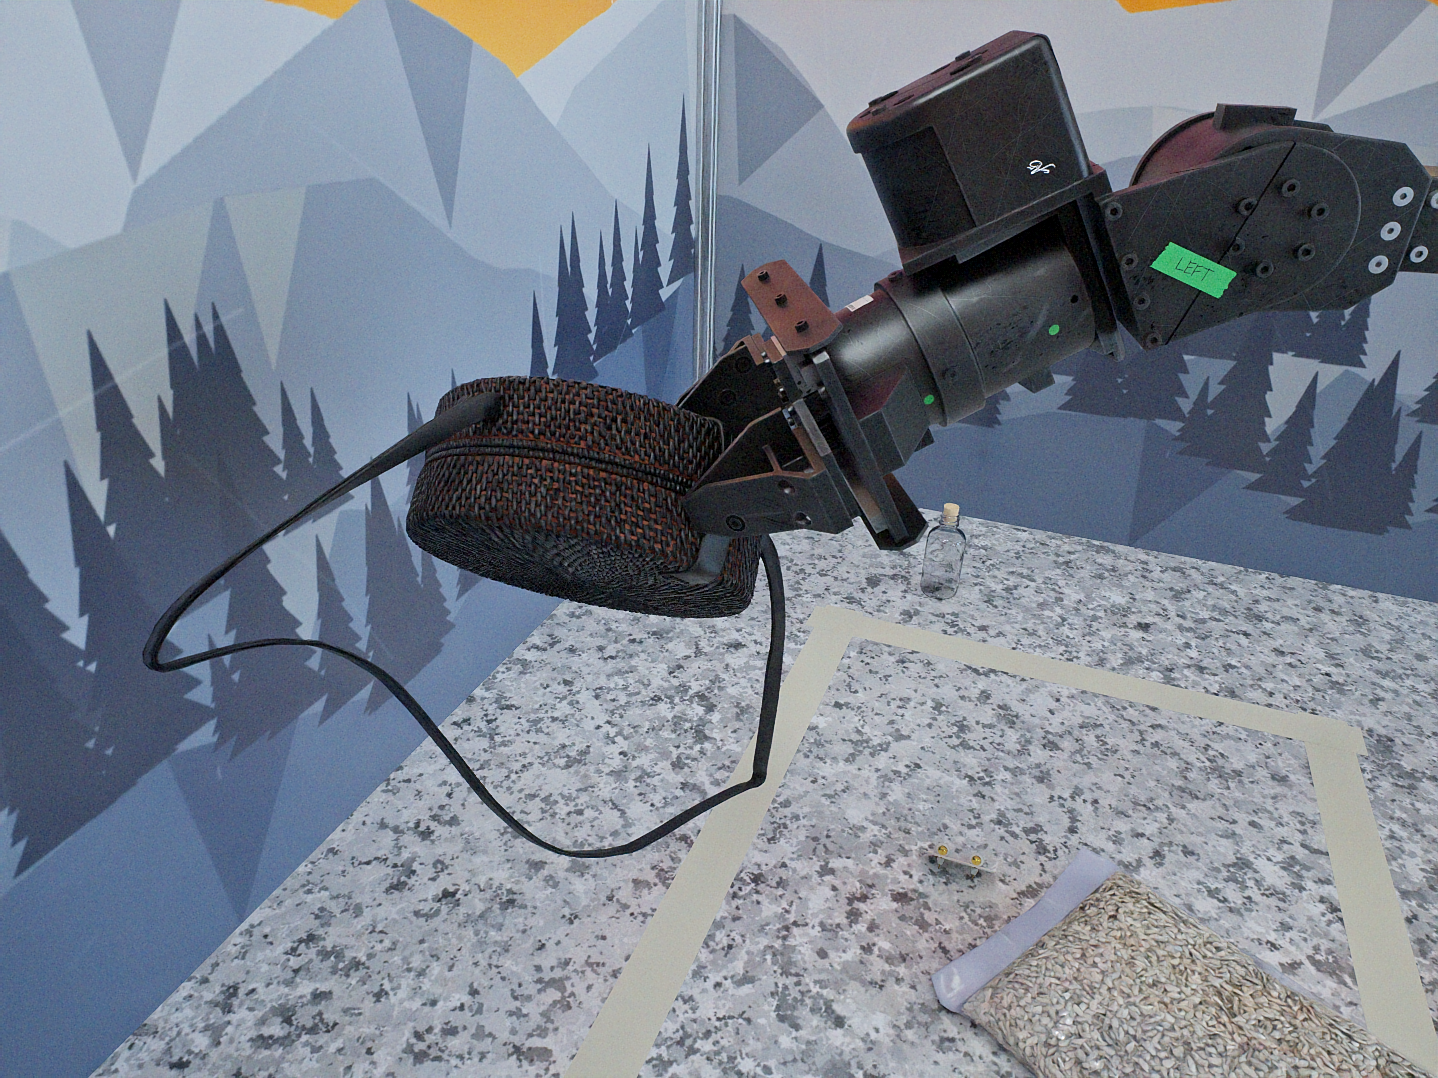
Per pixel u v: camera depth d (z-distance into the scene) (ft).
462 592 2.705
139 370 1.636
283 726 2.136
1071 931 2.040
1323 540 3.459
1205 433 3.444
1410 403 3.172
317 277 1.969
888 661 3.041
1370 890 2.283
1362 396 3.214
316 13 1.835
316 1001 1.975
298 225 1.896
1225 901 2.246
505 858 2.313
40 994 1.694
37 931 1.664
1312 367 3.230
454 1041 1.905
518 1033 1.923
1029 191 1.092
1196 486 3.537
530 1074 1.850
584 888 2.240
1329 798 2.548
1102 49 3.051
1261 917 2.208
